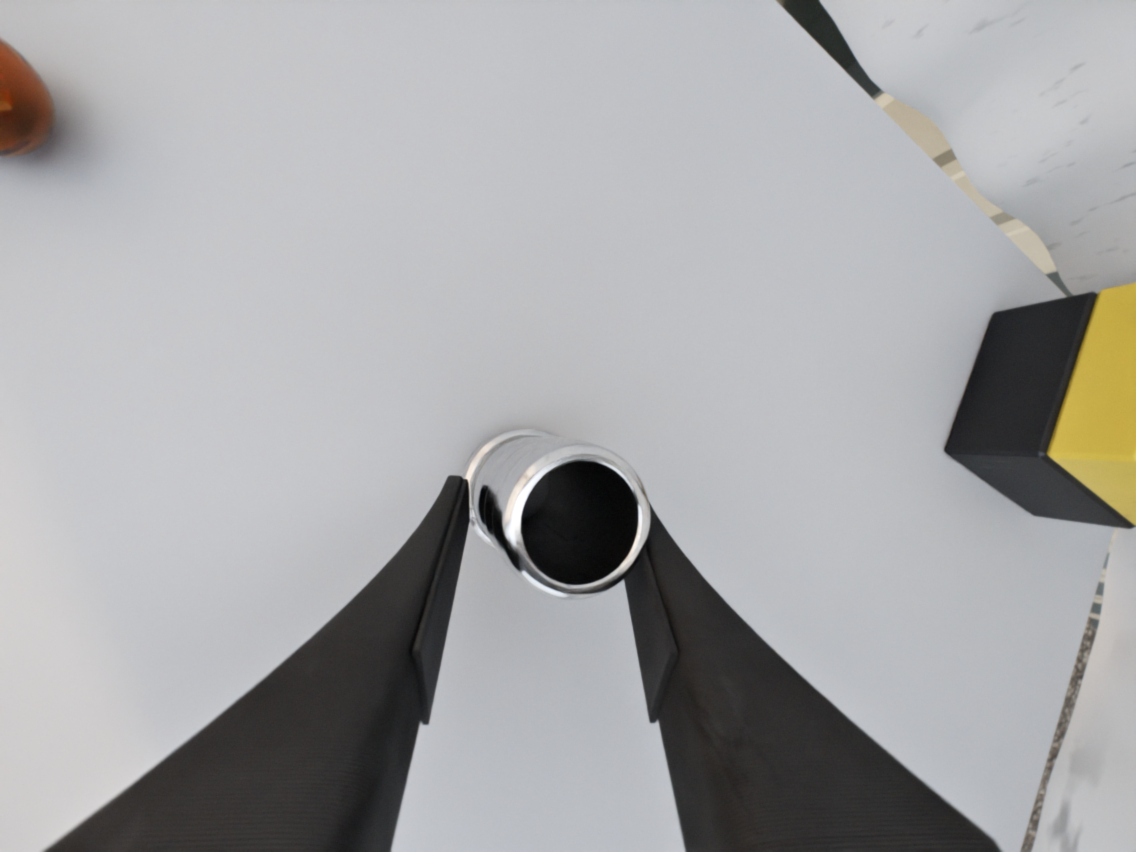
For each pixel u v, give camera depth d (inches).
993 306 7.65
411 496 4.71
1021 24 5.58
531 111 5.07
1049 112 6.23
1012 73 6.15
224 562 4.20
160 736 4.06
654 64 5.55
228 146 4.16
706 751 2.06
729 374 5.96
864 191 6.68
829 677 6.59
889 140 6.83
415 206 4.69
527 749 5.15
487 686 4.99
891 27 6.09
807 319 6.37
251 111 4.22
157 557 4.03
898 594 7.02
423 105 4.70
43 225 3.76
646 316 5.56
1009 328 7.23
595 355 5.35
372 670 2.17
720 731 2.07
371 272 4.56
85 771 3.89
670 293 5.66
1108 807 7.64
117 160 3.91
